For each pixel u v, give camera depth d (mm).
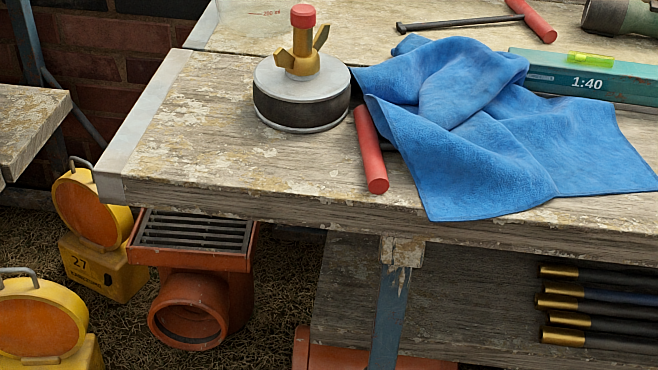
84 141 1442
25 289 967
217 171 573
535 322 836
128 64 1300
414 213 553
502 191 549
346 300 852
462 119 610
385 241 584
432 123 564
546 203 558
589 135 632
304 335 1092
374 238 942
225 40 756
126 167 572
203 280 1095
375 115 604
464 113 609
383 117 600
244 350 1216
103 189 579
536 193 553
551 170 589
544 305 839
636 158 610
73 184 1172
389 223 563
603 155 611
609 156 610
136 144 597
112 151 587
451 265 907
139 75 1313
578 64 666
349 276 884
